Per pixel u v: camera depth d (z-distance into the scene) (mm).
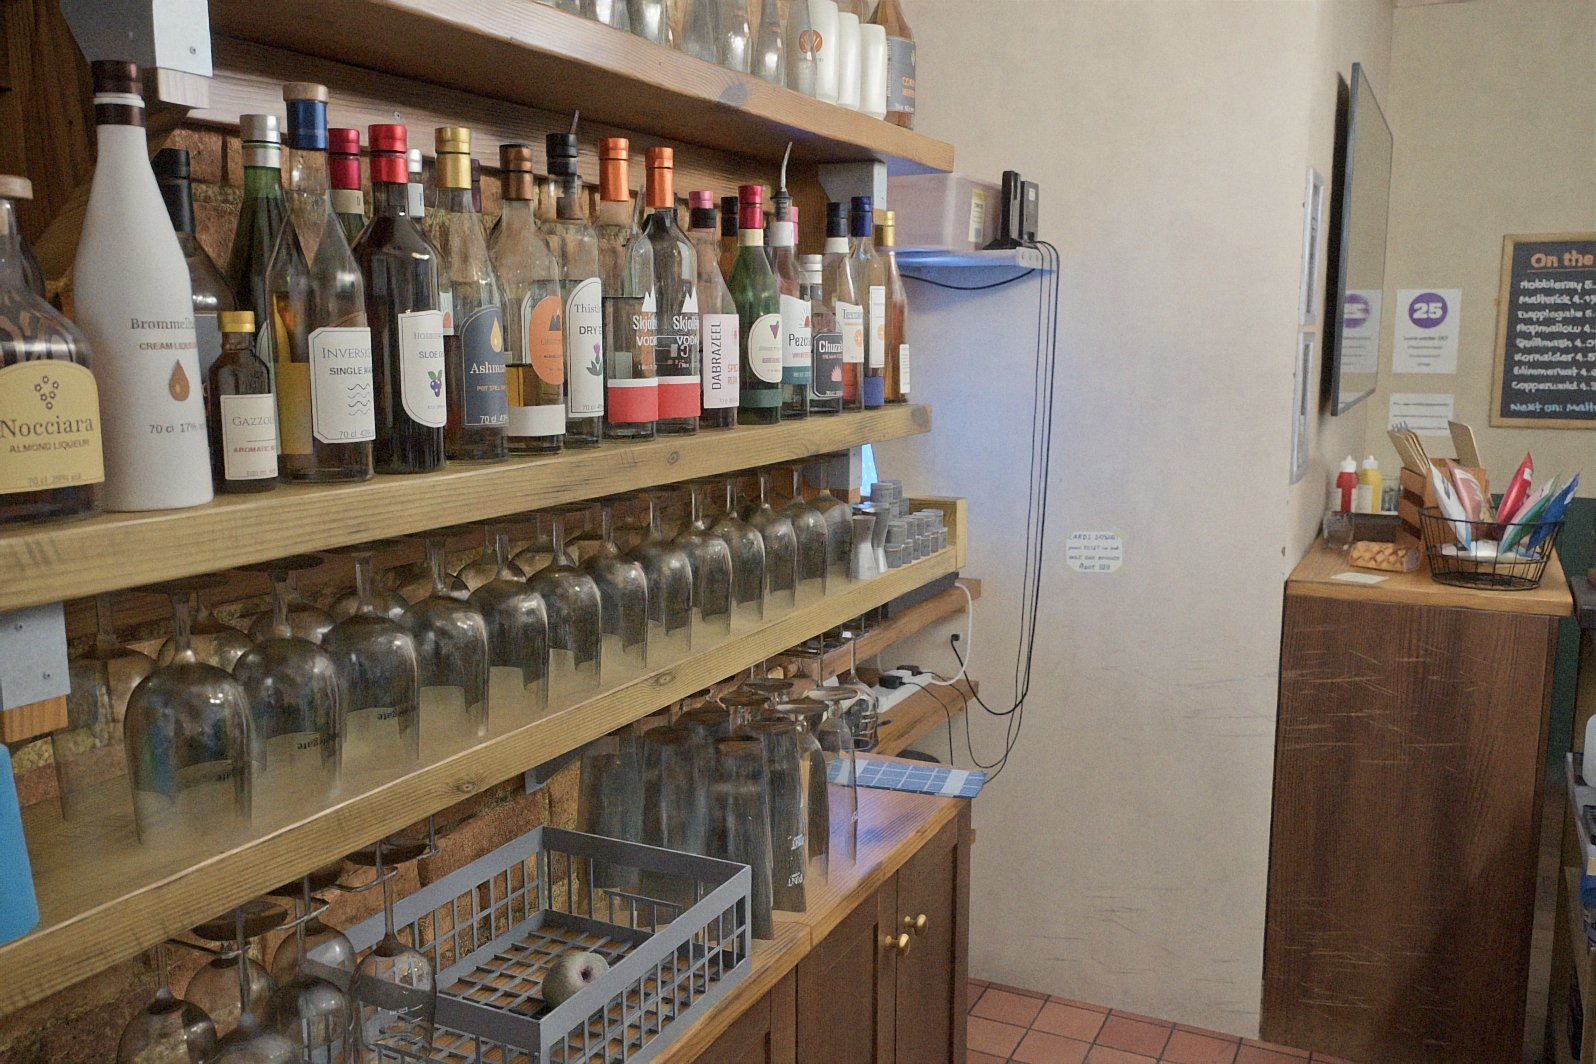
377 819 1129
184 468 953
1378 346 4592
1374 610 2940
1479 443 4925
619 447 1441
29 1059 1128
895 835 2014
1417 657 2915
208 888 977
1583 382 4751
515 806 1676
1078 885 3326
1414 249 4932
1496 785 2882
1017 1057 3107
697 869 1598
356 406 1095
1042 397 3199
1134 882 3262
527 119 1562
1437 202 4879
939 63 3199
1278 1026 3157
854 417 1945
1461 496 2986
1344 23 3370
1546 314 4772
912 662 3441
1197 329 3023
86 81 979
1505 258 4791
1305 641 3012
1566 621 4881
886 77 2027
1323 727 3021
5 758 852
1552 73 4672
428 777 1182
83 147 990
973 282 3235
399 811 1152
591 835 1662
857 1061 1959
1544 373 4799
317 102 1070
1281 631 3053
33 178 1018
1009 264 3155
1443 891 2957
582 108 1582
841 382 1923
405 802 1158
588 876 1672
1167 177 3007
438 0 1128
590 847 1664
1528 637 2816
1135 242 3056
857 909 1899
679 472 1525
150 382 932
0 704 876
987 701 3366
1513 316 4817
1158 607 3146
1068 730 3283
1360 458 4932
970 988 3430
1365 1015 3066
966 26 3159
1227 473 3037
